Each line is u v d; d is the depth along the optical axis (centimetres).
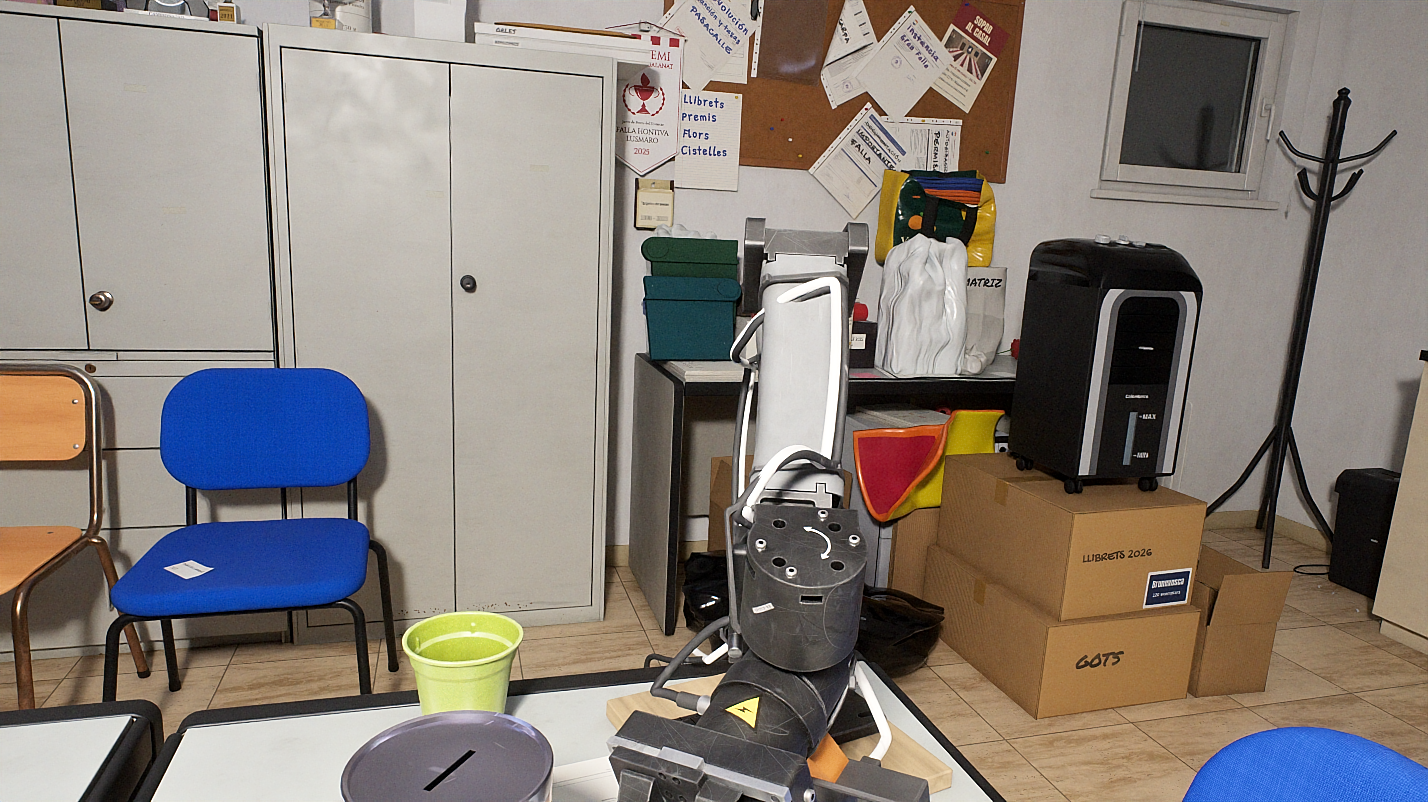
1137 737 214.9
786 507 46.9
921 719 79.5
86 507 218.3
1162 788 195.2
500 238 232.5
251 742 71.0
